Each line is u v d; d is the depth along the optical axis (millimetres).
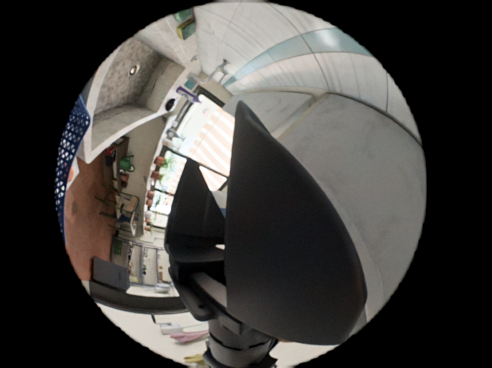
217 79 695
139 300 439
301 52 79
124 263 1168
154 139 1032
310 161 155
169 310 633
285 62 145
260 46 121
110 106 152
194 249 67
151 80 312
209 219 94
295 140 189
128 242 1490
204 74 693
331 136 132
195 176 92
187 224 77
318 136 152
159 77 327
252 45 128
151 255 1992
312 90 188
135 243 1817
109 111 157
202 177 97
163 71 305
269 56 152
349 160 103
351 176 97
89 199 415
